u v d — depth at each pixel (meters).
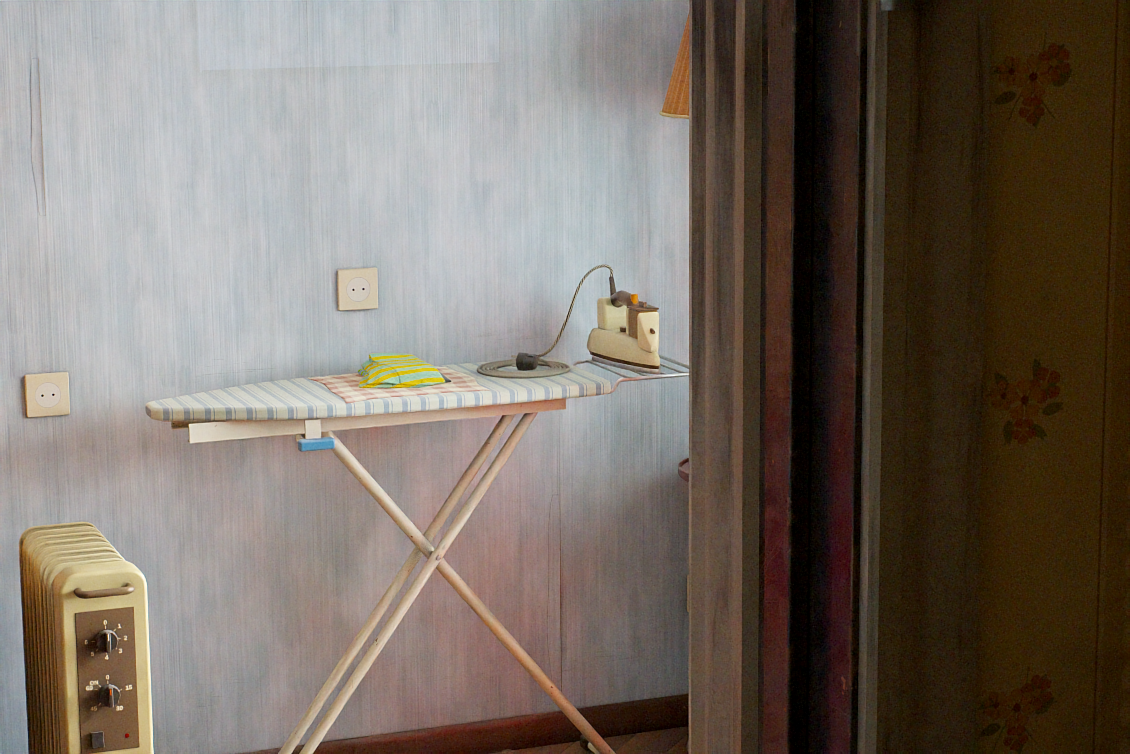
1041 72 1.175
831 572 1.200
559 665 5.209
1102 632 1.242
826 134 1.172
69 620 4.222
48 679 4.401
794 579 1.219
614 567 5.224
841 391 1.177
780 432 1.215
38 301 4.668
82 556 4.388
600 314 4.984
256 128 4.773
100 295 4.711
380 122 4.866
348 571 4.997
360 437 4.959
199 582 4.881
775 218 1.203
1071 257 1.198
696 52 1.288
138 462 4.794
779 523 1.224
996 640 1.219
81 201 4.668
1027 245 1.188
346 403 4.543
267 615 4.946
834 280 1.175
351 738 5.057
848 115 1.150
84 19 4.614
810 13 1.171
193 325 4.790
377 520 5.002
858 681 1.191
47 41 4.595
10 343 4.661
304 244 4.848
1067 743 1.245
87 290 4.700
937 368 1.164
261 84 4.762
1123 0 1.186
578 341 5.106
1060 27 1.175
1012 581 1.217
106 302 4.718
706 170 1.281
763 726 1.287
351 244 4.885
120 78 4.658
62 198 4.654
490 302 5.017
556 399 4.701
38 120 4.611
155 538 4.832
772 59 1.193
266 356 4.856
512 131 4.974
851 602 1.184
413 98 4.884
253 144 4.776
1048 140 1.183
